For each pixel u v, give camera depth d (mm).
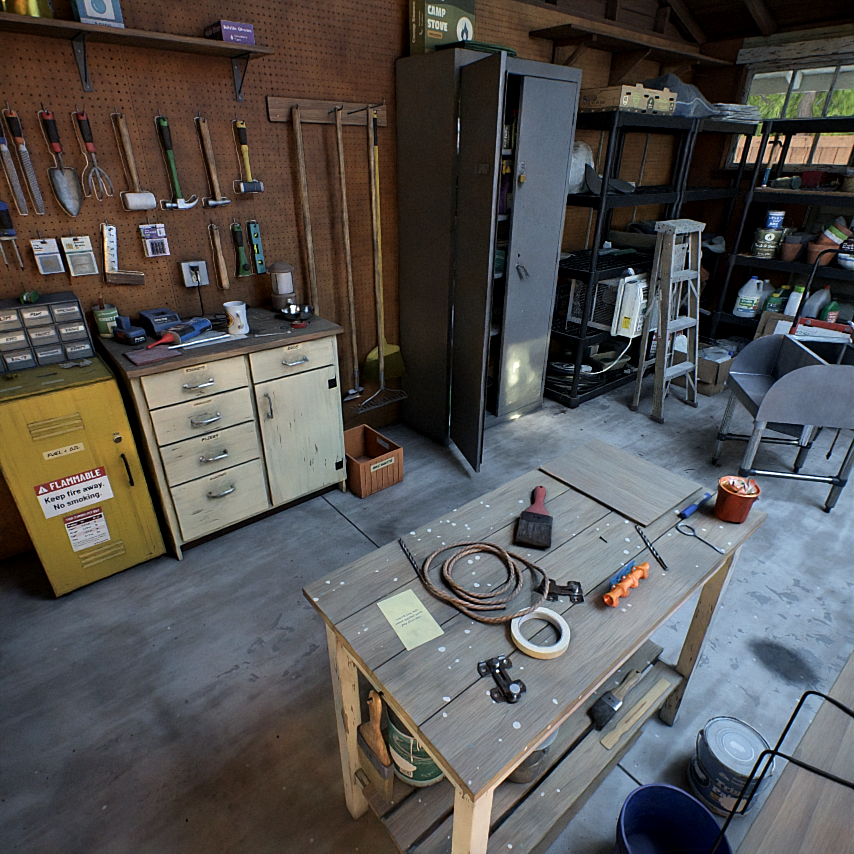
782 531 2484
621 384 3989
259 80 2300
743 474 2595
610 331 3541
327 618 982
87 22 1730
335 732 1602
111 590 2111
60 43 1791
